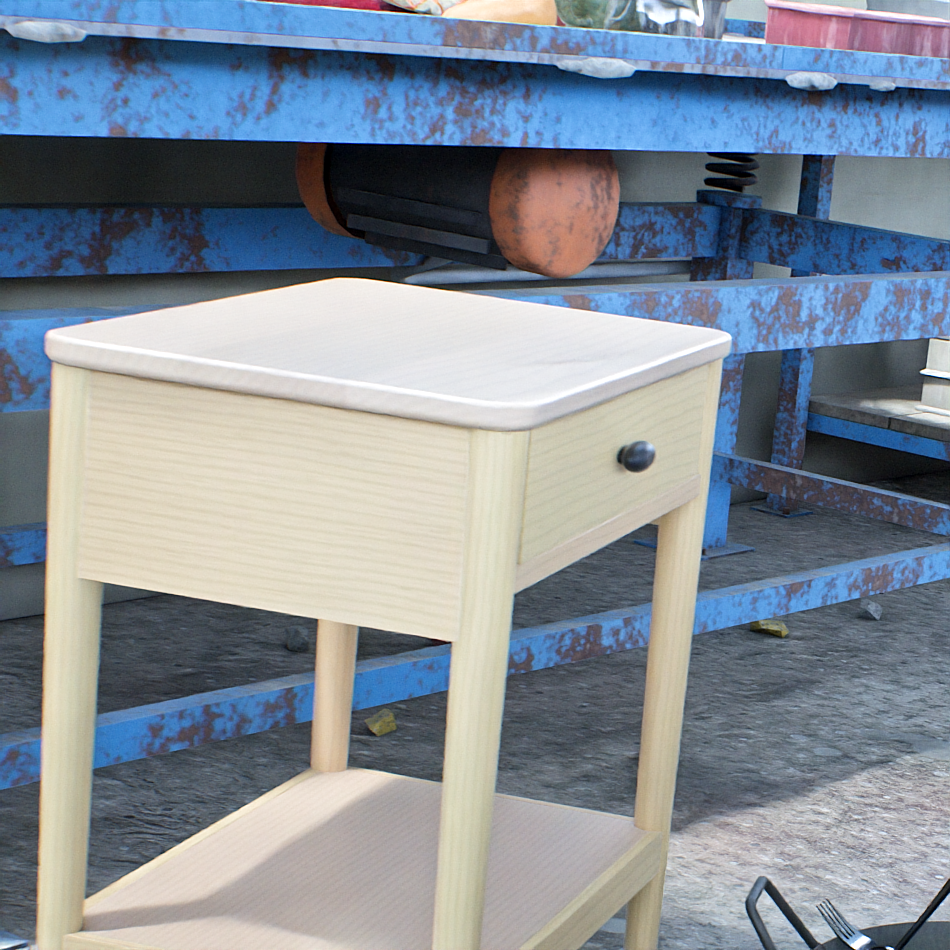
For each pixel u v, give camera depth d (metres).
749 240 4.083
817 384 4.753
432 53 2.398
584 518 1.947
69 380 1.825
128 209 3.114
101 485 1.842
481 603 1.793
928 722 3.370
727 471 4.102
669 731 2.291
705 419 2.225
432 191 3.041
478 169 3.005
